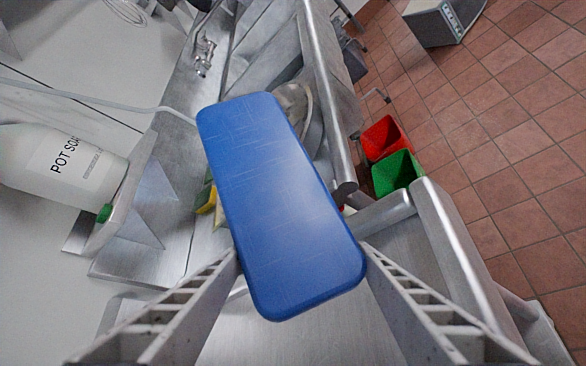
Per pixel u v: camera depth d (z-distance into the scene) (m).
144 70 1.179
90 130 0.884
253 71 1.255
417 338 0.082
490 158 1.227
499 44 1.430
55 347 0.594
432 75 1.666
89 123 0.894
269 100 0.204
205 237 0.838
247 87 1.314
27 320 0.585
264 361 0.514
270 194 0.163
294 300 0.133
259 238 0.149
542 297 0.926
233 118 0.195
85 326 0.644
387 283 0.111
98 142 0.883
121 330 0.075
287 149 0.180
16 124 0.609
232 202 0.160
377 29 2.294
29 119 0.777
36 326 0.589
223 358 0.601
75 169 0.628
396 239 0.425
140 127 1.022
